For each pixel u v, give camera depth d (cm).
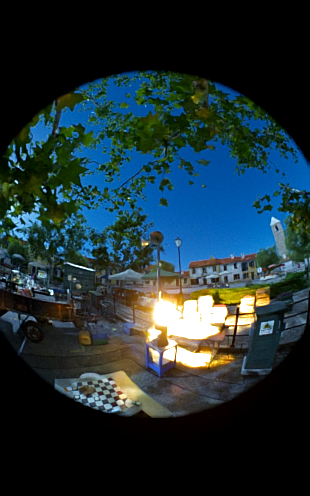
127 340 218.0
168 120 55.4
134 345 194.4
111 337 221.3
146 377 81.2
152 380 73.9
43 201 58.6
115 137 204.1
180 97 31.8
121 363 114.5
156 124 60.6
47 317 112.0
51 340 103.4
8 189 23.9
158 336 125.6
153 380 73.9
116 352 151.4
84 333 162.3
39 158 38.9
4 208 30.0
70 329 195.2
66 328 190.8
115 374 47.0
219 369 70.3
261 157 137.1
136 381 69.7
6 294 53.9
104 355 129.8
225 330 121.1
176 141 96.4
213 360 100.7
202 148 101.0
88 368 75.3
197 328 160.9
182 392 42.3
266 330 54.5
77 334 183.3
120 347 176.3
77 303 515.7
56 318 126.3
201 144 94.1
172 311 164.8
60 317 132.4
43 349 62.2
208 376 62.9
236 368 54.8
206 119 53.9
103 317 384.1
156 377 81.4
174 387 54.9
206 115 43.3
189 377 72.2
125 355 145.1
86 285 679.4
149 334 266.4
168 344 123.3
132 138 155.5
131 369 100.2
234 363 68.9
